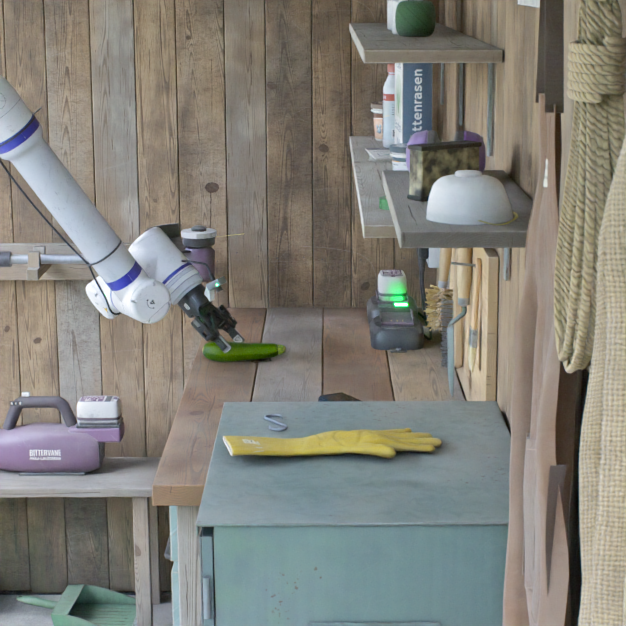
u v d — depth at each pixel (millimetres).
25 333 4259
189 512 2800
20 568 4409
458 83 3502
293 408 2632
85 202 3349
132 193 4175
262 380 3464
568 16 1914
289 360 3642
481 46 2712
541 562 1620
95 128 4137
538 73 1721
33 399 4132
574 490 1888
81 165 4158
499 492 2200
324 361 3632
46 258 4047
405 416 2581
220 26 4078
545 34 1623
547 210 1662
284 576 2103
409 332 3731
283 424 2524
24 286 4231
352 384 3427
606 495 1228
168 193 4174
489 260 2689
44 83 4111
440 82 4052
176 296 3592
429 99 3320
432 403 2658
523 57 2354
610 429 1215
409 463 2333
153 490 2760
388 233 2658
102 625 4210
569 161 1433
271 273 4222
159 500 2764
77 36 4084
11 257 4048
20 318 4250
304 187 4170
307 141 4143
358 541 2092
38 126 3263
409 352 3714
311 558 2097
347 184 4168
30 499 4364
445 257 3254
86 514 4373
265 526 2087
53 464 4122
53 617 4141
